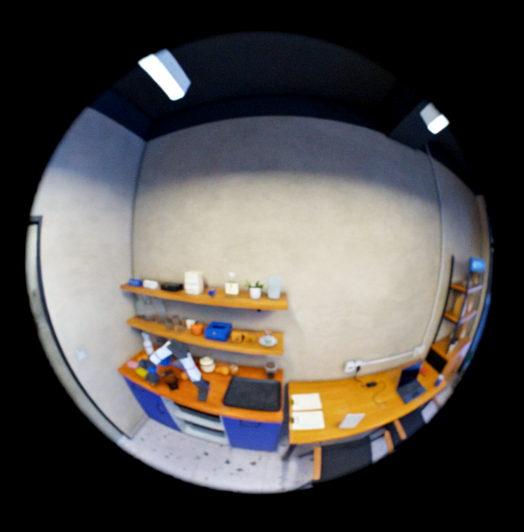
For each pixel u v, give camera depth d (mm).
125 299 1087
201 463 521
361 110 829
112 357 814
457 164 641
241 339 938
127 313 1093
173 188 1075
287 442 887
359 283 997
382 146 858
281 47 339
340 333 1045
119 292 1024
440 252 870
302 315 1062
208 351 1178
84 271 682
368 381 961
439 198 807
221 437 871
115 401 627
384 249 952
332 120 887
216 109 970
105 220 850
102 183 741
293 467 535
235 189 1028
